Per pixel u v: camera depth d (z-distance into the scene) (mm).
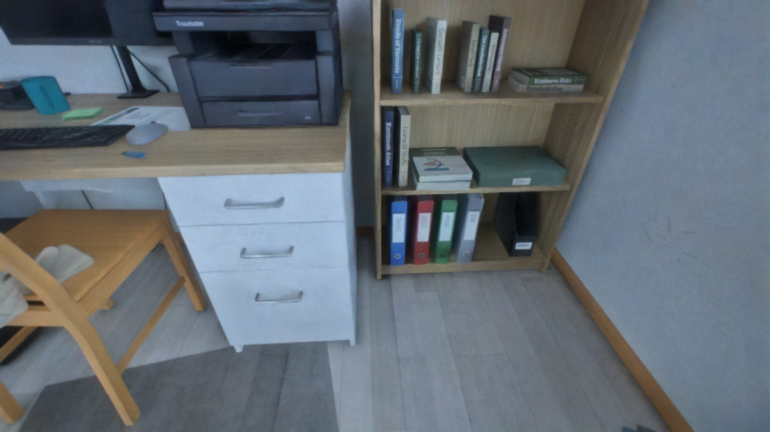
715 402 843
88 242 943
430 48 1086
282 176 767
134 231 986
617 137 1143
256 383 1073
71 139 800
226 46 1008
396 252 1366
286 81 839
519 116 1363
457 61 1230
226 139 844
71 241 947
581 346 1184
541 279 1457
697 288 880
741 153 767
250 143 822
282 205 812
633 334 1100
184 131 891
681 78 906
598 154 1239
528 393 1047
